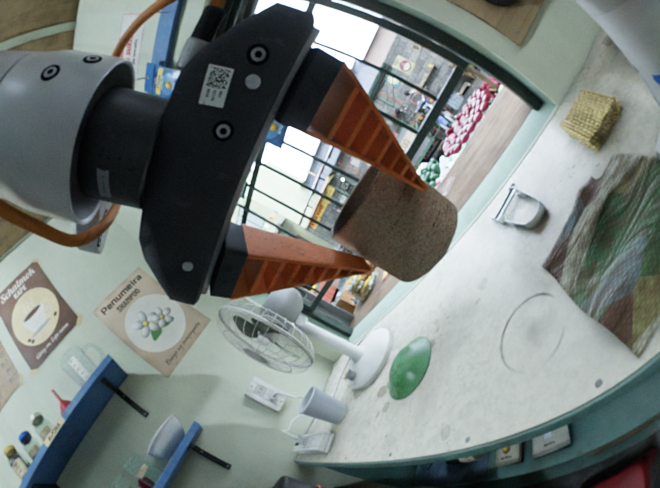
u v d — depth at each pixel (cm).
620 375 9.0
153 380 67.3
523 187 35.5
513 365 22.0
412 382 38.8
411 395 37.7
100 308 73.4
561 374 15.2
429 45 38.7
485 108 25.9
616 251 13.9
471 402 24.7
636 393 19.0
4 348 40.1
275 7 6.9
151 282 90.4
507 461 40.0
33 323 53.9
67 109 5.0
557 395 14.3
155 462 49.3
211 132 8.9
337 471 66.3
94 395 46.4
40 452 22.7
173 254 11.4
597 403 10.1
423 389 35.7
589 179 20.2
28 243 69.5
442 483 55.5
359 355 61.4
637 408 16.6
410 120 597.4
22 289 57.5
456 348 34.2
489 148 55.6
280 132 46.9
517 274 29.1
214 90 7.9
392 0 31.8
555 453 30.5
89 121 6.3
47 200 6.0
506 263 32.7
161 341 77.4
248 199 77.2
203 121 8.5
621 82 13.9
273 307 60.0
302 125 10.3
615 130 16.0
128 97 7.4
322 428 63.9
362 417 48.1
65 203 6.4
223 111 8.5
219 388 75.2
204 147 9.1
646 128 10.6
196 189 10.0
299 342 50.8
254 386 77.3
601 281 14.7
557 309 19.7
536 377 18.0
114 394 57.5
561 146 27.5
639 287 9.7
